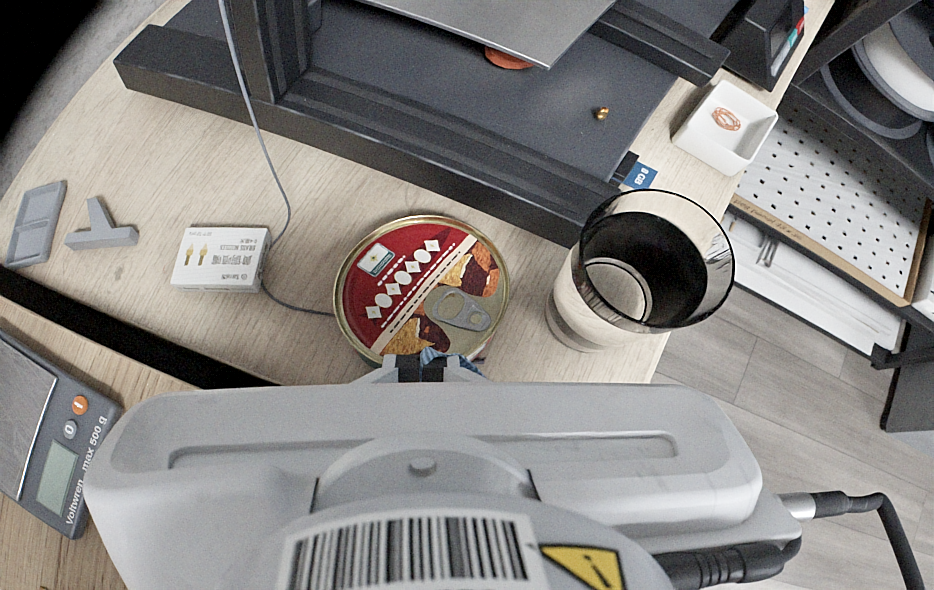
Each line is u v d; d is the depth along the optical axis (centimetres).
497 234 32.6
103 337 33.3
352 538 6.1
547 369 34.7
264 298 24.7
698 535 15.2
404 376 18.4
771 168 95.0
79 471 13.8
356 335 25.4
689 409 18.9
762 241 119.8
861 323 134.3
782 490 134.4
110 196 16.8
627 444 16.3
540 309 34.3
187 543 8.1
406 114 24.2
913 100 61.0
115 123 15.4
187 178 20.3
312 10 17.6
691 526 15.1
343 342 27.7
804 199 98.8
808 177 101.6
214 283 21.5
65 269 15.6
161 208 19.6
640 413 17.7
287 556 5.7
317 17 18.6
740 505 15.6
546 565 7.0
